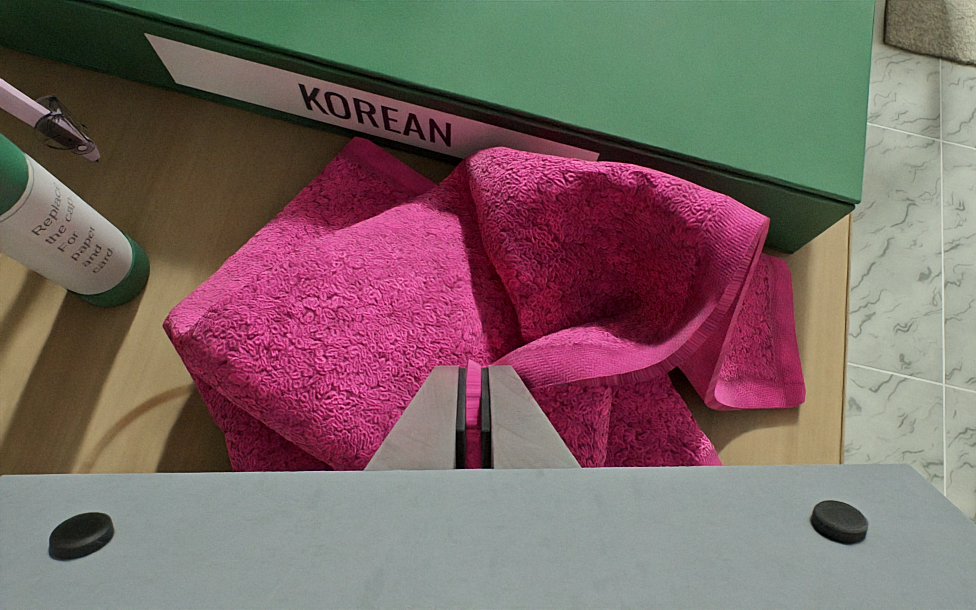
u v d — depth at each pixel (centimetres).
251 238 20.9
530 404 15.0
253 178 23.1
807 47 21.7
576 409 18.2
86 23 21.0
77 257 18.1
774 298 22.6
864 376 101.9
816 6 22.2
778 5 22.1
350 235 18.5
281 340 16.3
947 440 100.0
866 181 112.5
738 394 21.7
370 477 8.5
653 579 6.9
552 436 13.6
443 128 21.7
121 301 21.2
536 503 8.1
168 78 23.0
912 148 115.4
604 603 6.6
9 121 23.0
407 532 7.5
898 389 101.7
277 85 21.6
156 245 22.1
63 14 20.8
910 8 123.8
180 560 7.0
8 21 22.0
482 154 19.9
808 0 22.3
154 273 21.8
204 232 22.4
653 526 7.7
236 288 19.0
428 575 6.9
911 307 106.1
